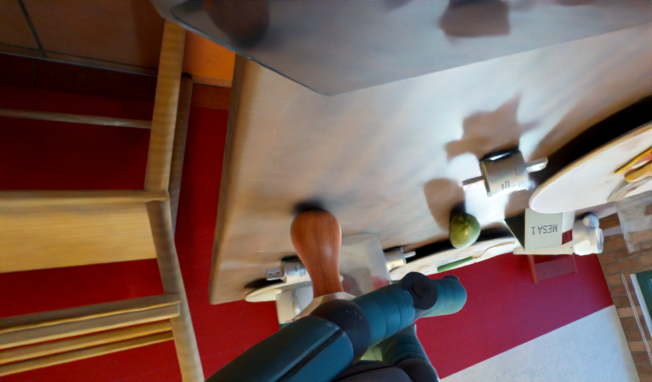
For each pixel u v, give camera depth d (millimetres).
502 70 168
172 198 883
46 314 467
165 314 523
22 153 818
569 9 89
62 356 708
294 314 503
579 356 1785
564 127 253
